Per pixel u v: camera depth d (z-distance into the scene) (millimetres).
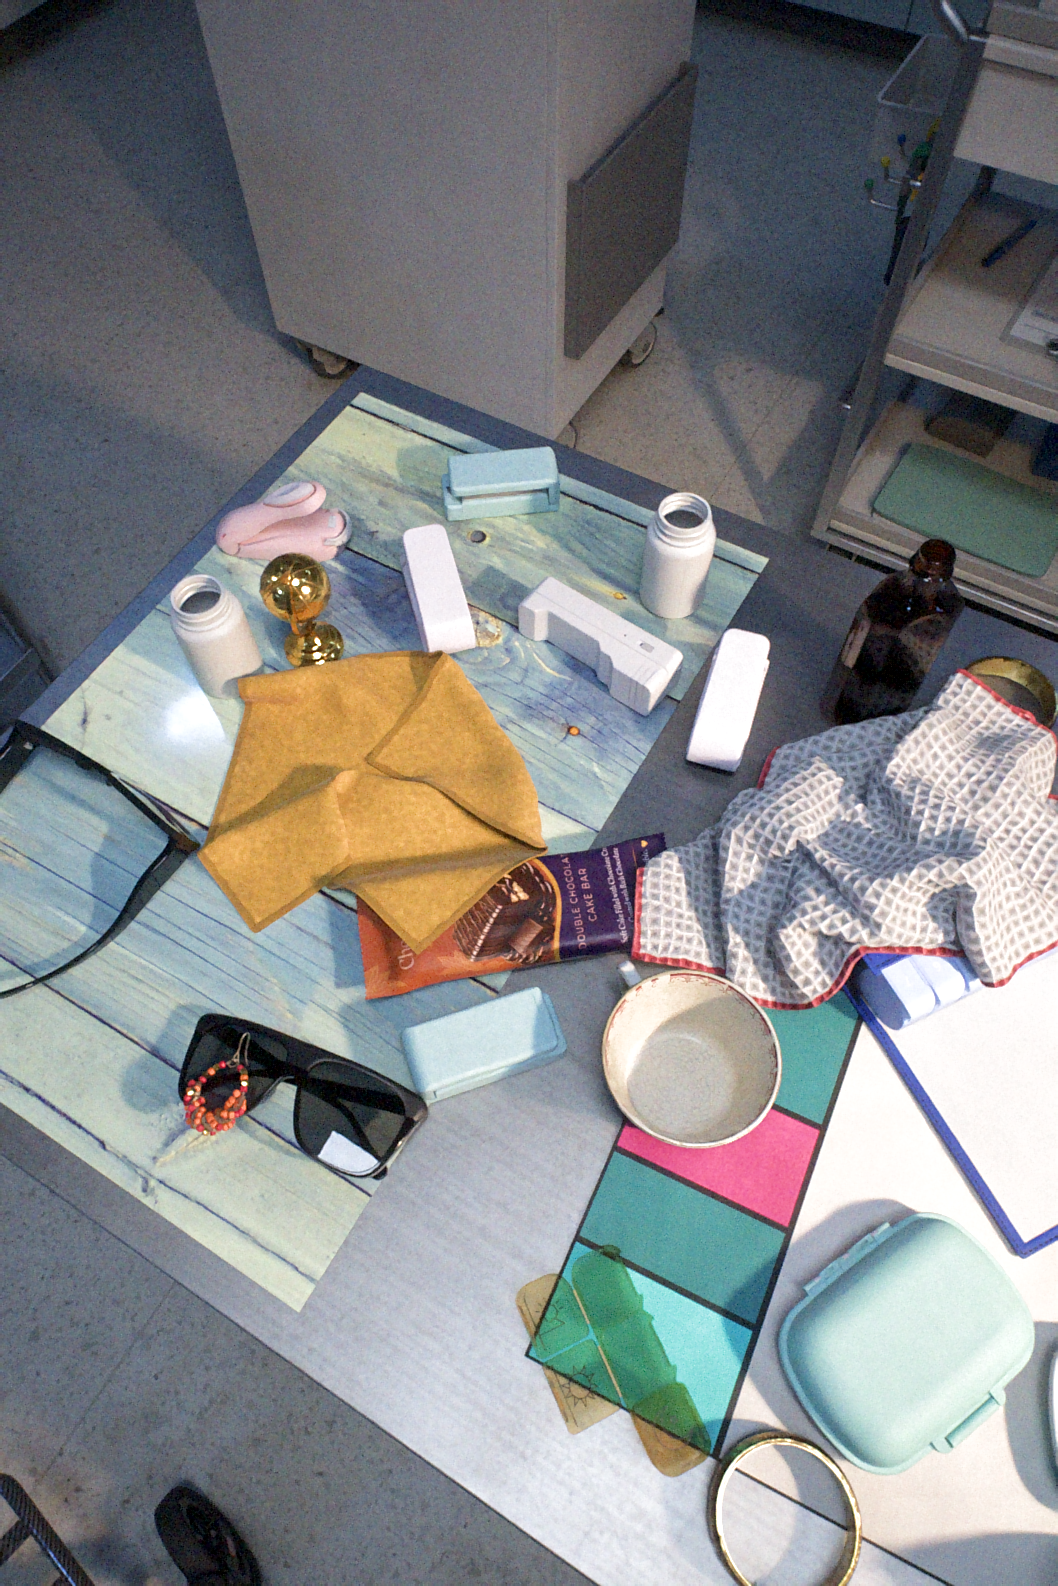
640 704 720
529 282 1688
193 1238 572
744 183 2543
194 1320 1365
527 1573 1228
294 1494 1270
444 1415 529
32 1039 627
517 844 679
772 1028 558
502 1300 554
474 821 687
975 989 593
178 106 2763
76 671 760
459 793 686
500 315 1773
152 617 781
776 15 2857
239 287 2392
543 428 1929
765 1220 569
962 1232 541
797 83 2751
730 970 620
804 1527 503
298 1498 1268
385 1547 1243
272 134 1729
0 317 2359
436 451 858
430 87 1511
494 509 812
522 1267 561
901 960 587
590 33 1421
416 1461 1284
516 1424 527
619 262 1766
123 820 698
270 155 1766
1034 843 616
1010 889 581
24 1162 593
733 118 2679
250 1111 576
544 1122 598
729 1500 509
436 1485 1271
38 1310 1374
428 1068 579
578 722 727
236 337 2308
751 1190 576
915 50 1505
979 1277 521
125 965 648
